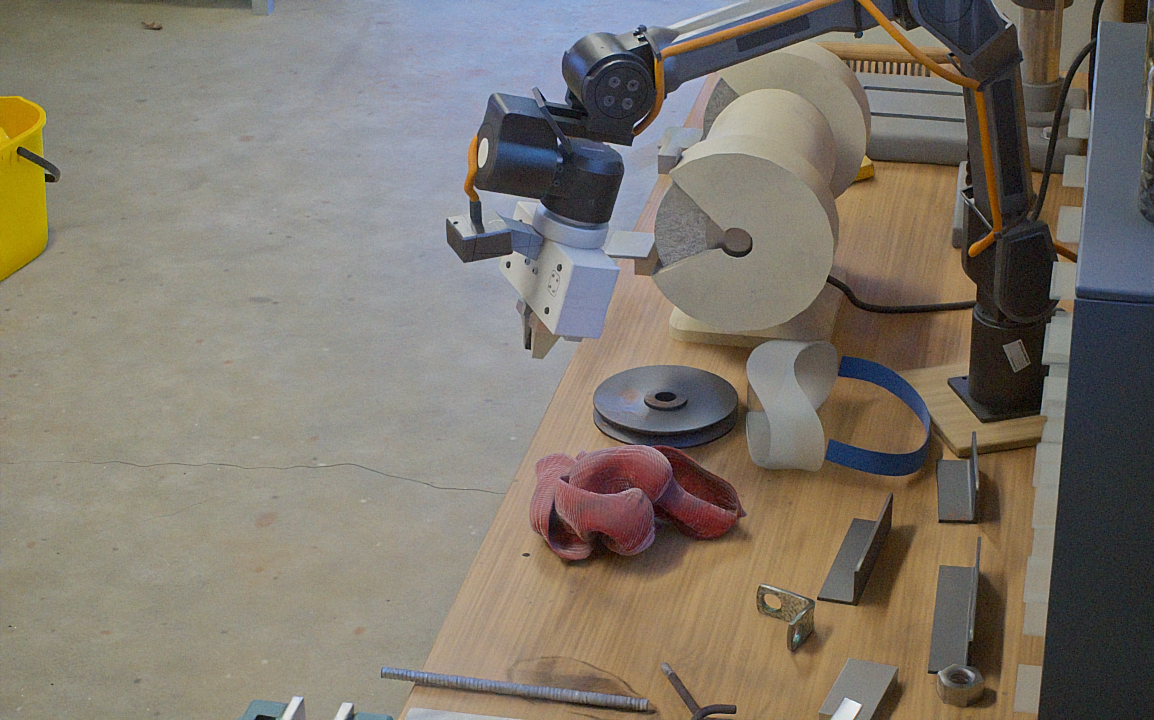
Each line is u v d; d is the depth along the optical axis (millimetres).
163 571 3726
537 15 5881
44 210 4716
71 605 3643
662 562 2049
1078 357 1572
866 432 2238
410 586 3684
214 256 4713
